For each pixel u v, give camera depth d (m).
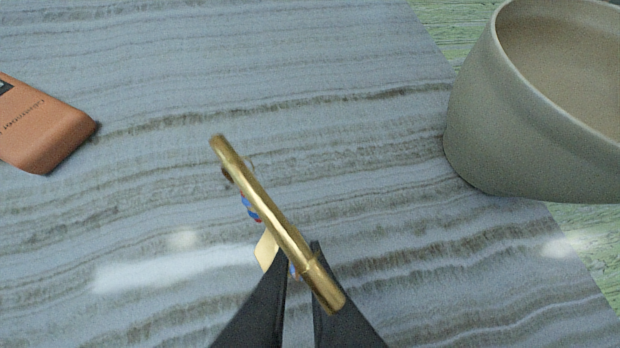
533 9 0.167
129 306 0.149
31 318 0.143
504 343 0.150
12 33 0.266
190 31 0.283
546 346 0.150
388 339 0.148
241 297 0.155
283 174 0.199
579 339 0.153
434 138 0.226
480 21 0.332
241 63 0.261
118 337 0.141
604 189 0.116
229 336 0.056
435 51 0.291
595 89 0.184
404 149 0.218
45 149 0.175
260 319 0.061
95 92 0.230
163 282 0.156
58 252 0.161
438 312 0.157
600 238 0.188
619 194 0.115
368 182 0.200
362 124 0.229
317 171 0.202
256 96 0.239
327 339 0.056
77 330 0.141
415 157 0.214
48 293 0.149
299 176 0.199
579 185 0.121
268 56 0.269
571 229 0.191
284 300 0.078
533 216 0.193
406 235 0.180
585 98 0.189
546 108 0.108
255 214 0.113
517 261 0.175
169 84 0.241
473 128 0.152
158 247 0.166
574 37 0.177
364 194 0.194
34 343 0.137
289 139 0.216
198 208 0.181
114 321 0.145
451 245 0.178
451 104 0.177
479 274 0.169
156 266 0.161
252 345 0.053
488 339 0.151
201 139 0.211
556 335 0.154
